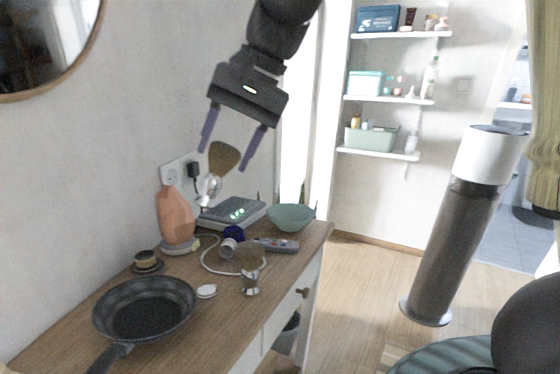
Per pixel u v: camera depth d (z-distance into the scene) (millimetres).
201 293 688
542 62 136
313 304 1077
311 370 1579
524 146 168
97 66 541
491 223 2526
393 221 2160
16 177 512
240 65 327
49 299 673
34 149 517
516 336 218
